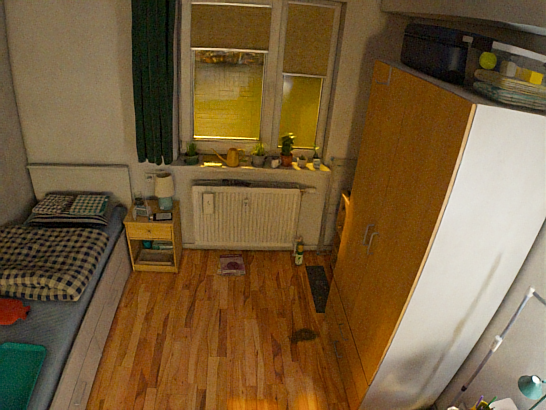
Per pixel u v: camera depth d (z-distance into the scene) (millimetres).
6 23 2109
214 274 2984
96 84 2453
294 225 3097
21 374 1402
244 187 2863
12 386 1331
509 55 1245
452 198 1130
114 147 2718
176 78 2589
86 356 1839
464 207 1155
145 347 2234
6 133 2323
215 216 2977
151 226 2687
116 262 2509
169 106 2422
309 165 2952
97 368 2017
